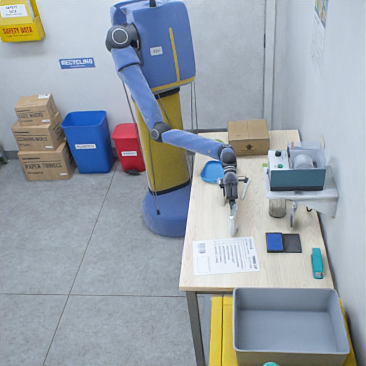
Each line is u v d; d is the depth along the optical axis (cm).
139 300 272.7
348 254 148.7
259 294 146.2
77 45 345.1
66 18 332.2
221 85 355.7
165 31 237.2
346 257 151.6
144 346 246.4
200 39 333.2
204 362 211.4
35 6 328.2
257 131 238.6
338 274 164.5
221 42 333.2
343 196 154.3
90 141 366.3
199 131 385.3
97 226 332.8
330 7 169.8
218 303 155.9
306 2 227.7
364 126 126.9
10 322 268.5
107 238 321.0
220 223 197.7
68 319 266.2
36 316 270.3
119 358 241.9
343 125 152.3
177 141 227.2
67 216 345.9
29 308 275.8
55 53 351.1
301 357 127.1
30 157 374.8
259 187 216.0
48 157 373.7
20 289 289.3
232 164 204.5
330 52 171.4
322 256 176.2
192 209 207.4
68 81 365.9
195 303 180.0
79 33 338.7
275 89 353.4
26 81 369.5
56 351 249.2
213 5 316.5
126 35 230.6
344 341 128.6
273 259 177.4
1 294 287.4
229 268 175.6
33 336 258.8
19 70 363.6
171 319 259.1
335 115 164.6
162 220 308.9
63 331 259.6
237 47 334.5
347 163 147.7
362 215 130.7
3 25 328.6
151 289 278.7
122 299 274.6
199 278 173.1
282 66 340.6
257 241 186.4
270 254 179.7
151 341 248.5
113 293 279.1
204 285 170.0
